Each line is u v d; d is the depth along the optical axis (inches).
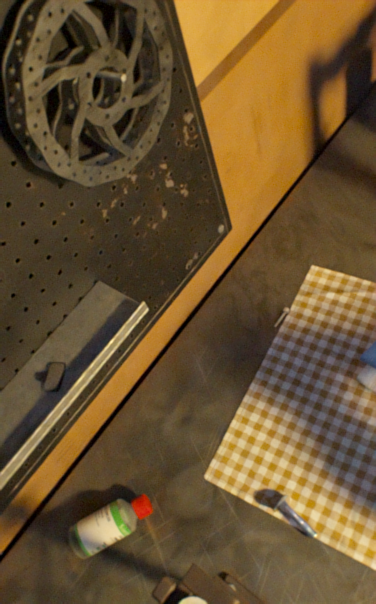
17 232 18.22
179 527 25.14
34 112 14.76
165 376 29.69
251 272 32.04
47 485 27.73
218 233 29.02
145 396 29.33
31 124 14.84
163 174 23.12
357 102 38.25
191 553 24.39
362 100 38.81
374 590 21.86
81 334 21.37
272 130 30.45
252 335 29.70
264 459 25.81
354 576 22.30
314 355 28.07
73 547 25.88
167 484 26.38
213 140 26.33
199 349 30.07
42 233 19.12
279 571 23.10
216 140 26.53
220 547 24.21
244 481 25.49
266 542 23.85
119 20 16.86
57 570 25.48
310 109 33.02
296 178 35.65
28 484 26.36
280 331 29.35
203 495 25.66
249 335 29.75
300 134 33.39
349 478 24.37
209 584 13.92
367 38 35.09
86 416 27.86
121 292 24.35
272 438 26.26
